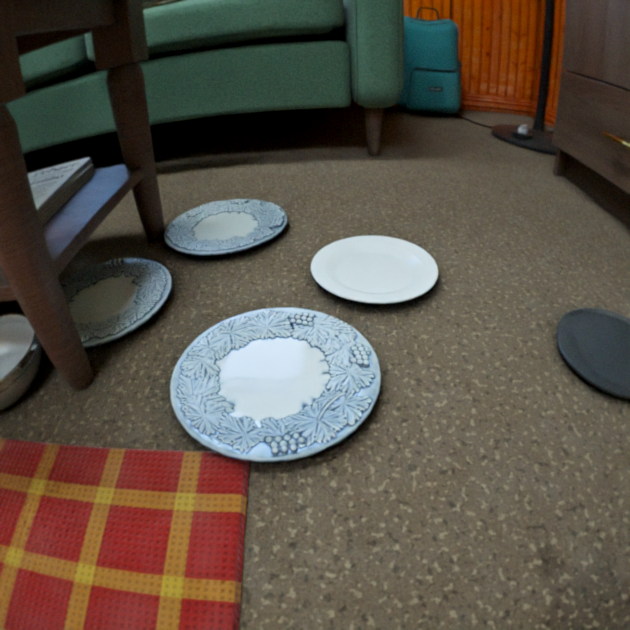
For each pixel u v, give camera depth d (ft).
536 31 4.530
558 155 2.962
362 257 1.972
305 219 2.377
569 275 1.851
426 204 2.513
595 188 2.632
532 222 2.320
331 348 1.450
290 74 2.779
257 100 2.895
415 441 1.185
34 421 1.257
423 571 0.870
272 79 2.798
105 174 1.926
